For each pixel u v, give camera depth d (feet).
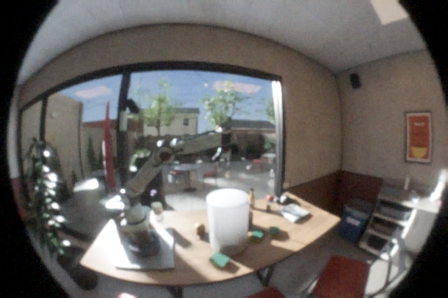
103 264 0.667
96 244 0.944
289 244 1.556
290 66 4.217
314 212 2.319
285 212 2.451
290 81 4.209
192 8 2.347
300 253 3.786
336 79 5.360
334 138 5.248
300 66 4.398
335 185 5.576
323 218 2.008
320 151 4.858
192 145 1.358
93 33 1.670
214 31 3.289
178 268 1.132
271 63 3.941
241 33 3.568
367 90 3.615
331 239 3.946
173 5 2.076
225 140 1.477
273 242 1.679
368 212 3.280
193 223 2.291
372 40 1.712
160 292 1.933
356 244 2.804
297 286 2.156
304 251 3.833
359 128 4.425
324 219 1.964
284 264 3.406
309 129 4.561
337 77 5.257
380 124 3.197
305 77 4.482
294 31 3.153
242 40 3.589
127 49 2.511
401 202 1.255
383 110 2.933
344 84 4.918
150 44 2.736
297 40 3.616
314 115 4.654
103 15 1.265
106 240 1.160
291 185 4.380
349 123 5.013
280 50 4.071
